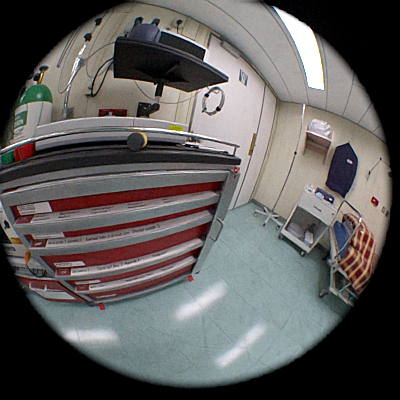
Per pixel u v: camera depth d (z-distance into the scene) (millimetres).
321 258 833
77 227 159
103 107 427
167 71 281
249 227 1434
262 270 832
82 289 215
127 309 404
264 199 1949
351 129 438
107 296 340
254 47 456
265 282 708
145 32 115
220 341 289
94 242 199
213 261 918
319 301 316
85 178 149
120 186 191
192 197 331
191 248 445
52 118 244
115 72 250
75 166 129
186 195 335
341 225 606
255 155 1510
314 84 471
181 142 289
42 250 96
